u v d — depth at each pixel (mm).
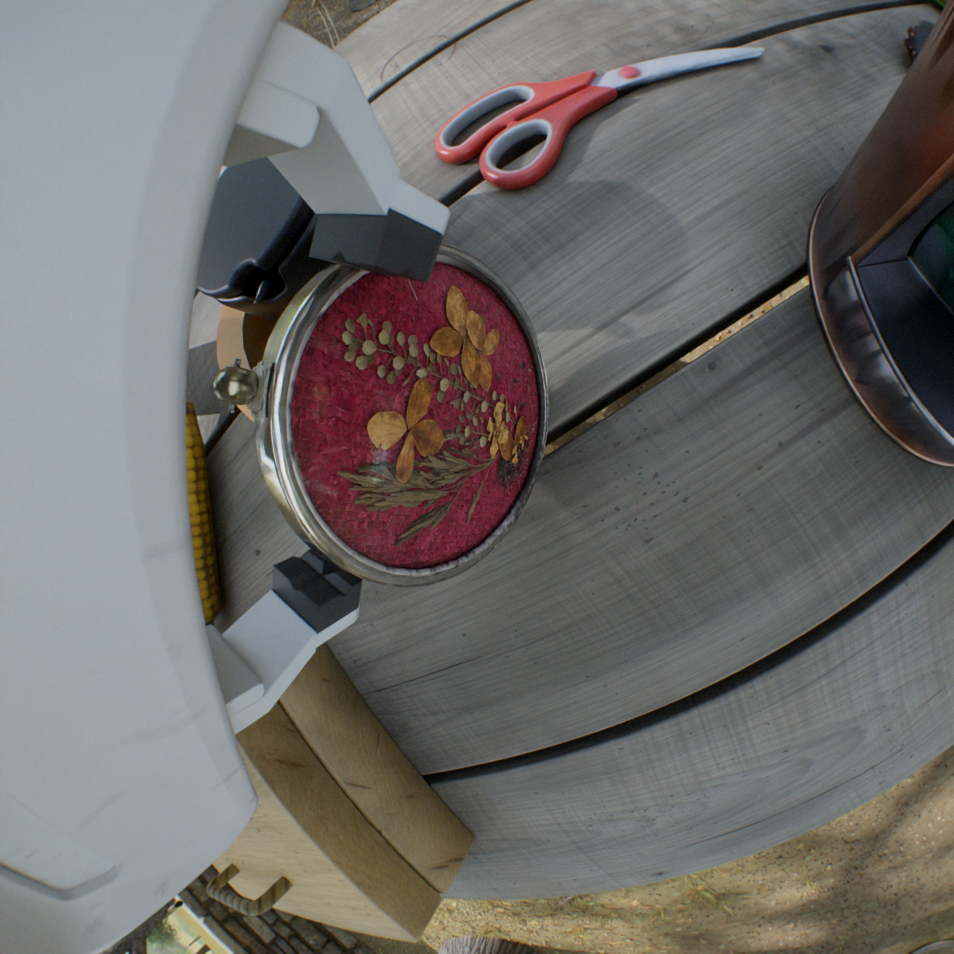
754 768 139
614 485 161
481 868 200
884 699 113
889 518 116
